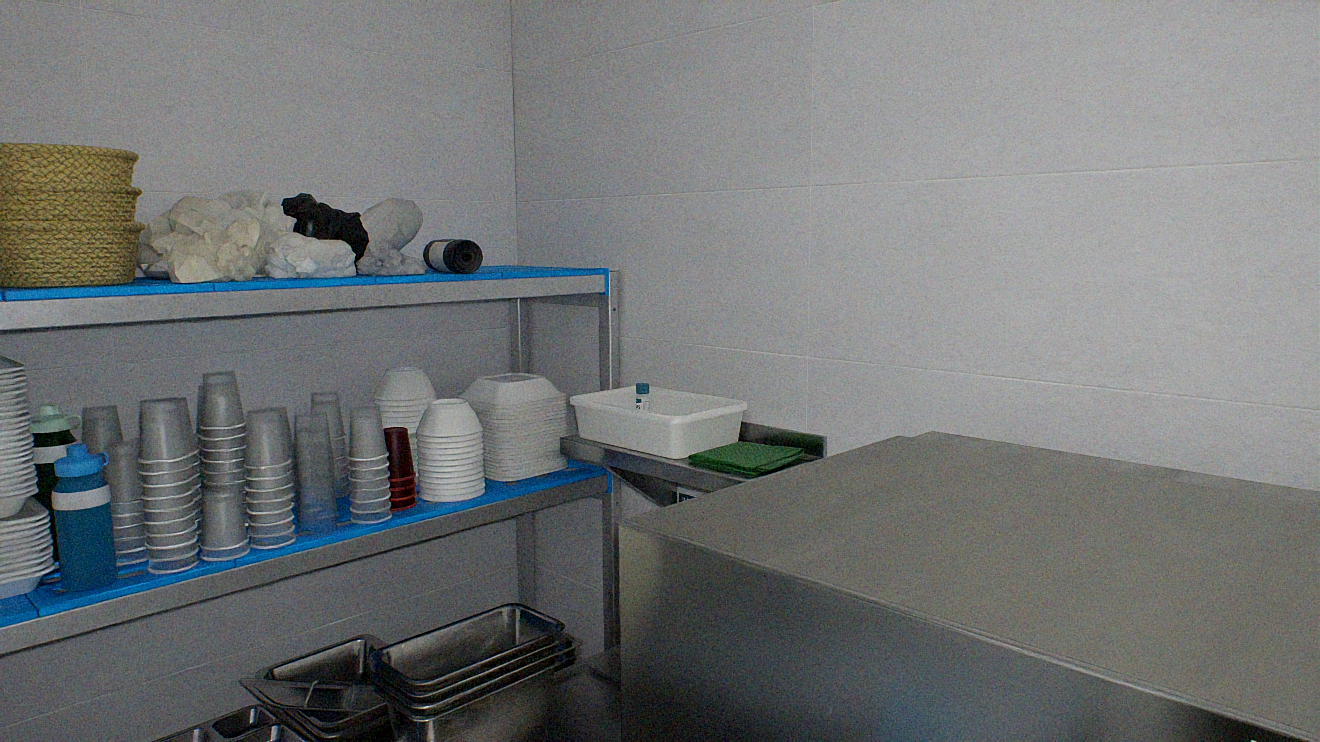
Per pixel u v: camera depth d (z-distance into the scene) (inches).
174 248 57.84
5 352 61.50
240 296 57.30
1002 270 56.14
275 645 76.94
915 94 58.97
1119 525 37.41
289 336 75.25
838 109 63.14
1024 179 54.60
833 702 31.36
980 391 57.99
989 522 37.91
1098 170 51.63
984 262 56.90
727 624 34.53
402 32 79.79
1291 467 46.56
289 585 77.31
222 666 73.93
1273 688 23.92
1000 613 28.78
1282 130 45.32
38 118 61.55
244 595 74.65
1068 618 28.37
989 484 43.70
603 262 82.01
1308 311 45.35
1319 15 43.79
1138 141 49.98
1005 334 56.43
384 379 76.78
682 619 36.25
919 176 59.38
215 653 73.43
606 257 81.66
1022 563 33.15
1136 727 24.28
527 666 63.92
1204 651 26.06
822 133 64.27
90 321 51.55
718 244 72.17
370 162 78.84
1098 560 33.40
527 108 87.36
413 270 66.20
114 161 53.43
